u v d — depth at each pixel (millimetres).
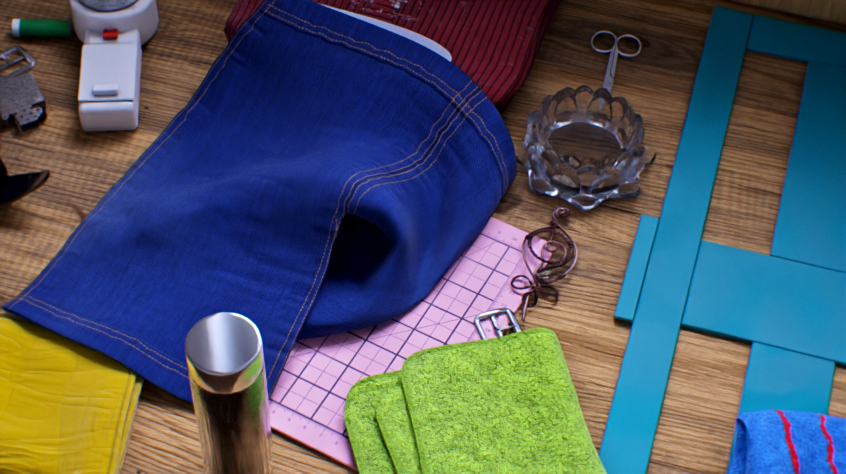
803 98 1321
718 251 1222
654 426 1126
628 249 1227
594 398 1145
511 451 1098
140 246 1206
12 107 1291
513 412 1117
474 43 1287
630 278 1202
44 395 1127
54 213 1240
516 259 1215
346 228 1223
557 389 1122
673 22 1379
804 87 1329
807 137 1294
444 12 1310
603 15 1383
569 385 1128
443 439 1100
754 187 1267
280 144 1269
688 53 1357
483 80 1267
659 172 1275
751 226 1243
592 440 1123
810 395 1144
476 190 1223
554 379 1127
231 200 1209
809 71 1340
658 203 1256
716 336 1179
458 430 1105
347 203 1164
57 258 1208
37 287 1184
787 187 1262
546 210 1250
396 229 1163
